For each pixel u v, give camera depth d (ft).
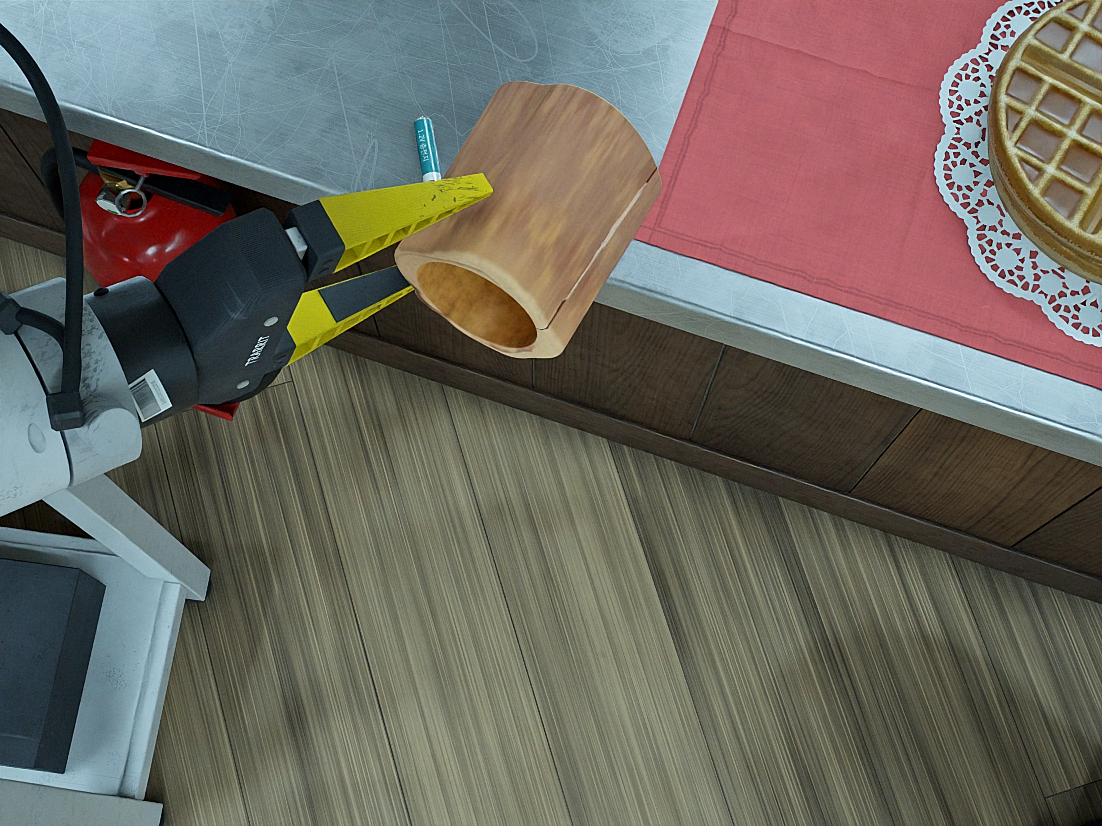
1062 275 2.798
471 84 2.907
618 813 5.679
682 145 2.869
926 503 5.546
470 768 5.722
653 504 6.033
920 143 2.875
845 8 2.961
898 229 2.822
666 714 5.789
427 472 6.063
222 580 5.926
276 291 1.794
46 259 6.319
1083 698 5.822
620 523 6.009
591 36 2.940
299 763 5.722
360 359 6.202
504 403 6.126
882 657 5.862
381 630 5.874
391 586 5.925
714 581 5.944
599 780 5.714
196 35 2.932
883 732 5.777
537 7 2.958
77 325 1.697
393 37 2.935
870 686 5.828
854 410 4.892
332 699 5.794
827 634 5.886
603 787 5.706
